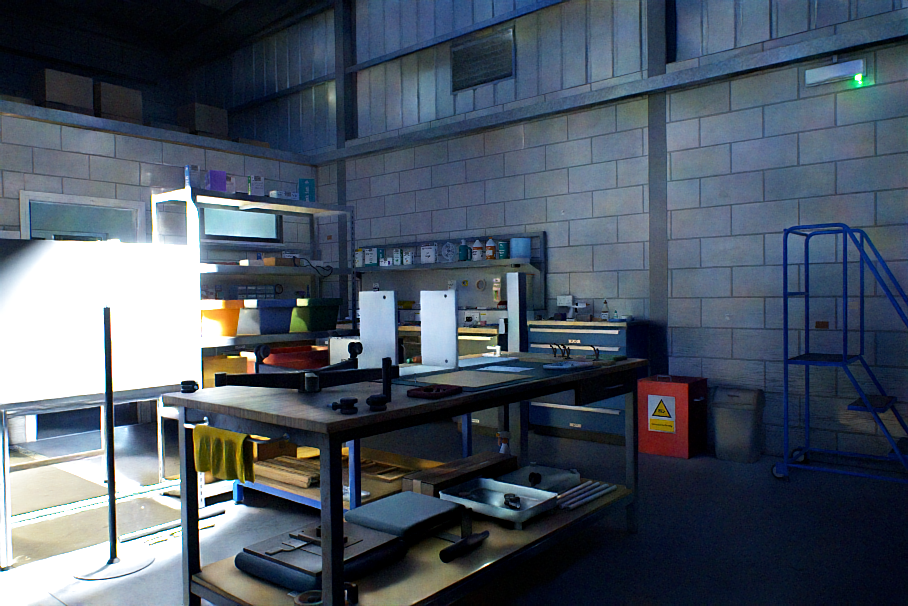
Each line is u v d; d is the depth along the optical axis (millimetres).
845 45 4330
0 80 8335
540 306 5936
